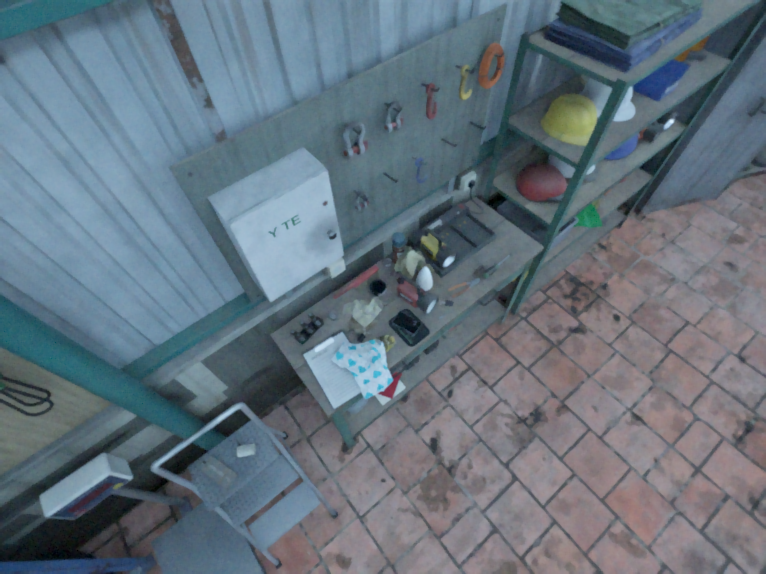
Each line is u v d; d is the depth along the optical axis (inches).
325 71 53.45
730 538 83.01
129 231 51.90
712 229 125.48
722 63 84.41
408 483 91.95
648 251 122.43
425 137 69.60
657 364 103.58
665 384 100.66
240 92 48.99
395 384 98.06
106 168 44.43
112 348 61.69
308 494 83.37
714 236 124.01
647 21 57.98
